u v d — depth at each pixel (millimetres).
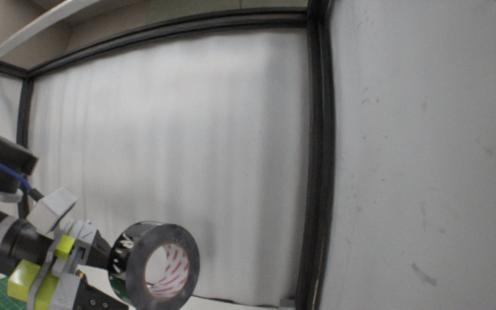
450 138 94
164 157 530
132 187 568
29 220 131
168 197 532
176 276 285
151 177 547
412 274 119
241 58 496
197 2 940
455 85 86
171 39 529
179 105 530
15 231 140
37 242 153
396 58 163
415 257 120
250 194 494
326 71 409
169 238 262
